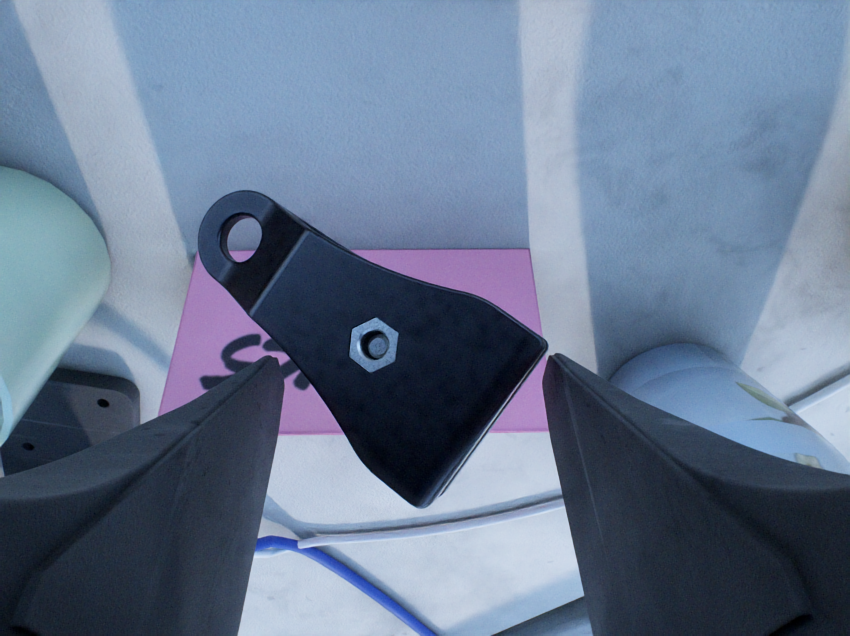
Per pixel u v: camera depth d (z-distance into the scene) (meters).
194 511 0.095
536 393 0.257
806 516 0.057
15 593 0.056
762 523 0.064
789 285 0.316
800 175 0.285
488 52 0.254
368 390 0.135
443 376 0.131
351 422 0.135
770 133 0.274
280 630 0.471
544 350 0.141
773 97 0.266
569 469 0.130
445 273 0.292
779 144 0.277
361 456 0.134
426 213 0.291
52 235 0.260
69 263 0.263
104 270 0.291
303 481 0.385
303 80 0.258
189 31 0.247
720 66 0.259
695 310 0.323
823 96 0.266
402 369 0.133
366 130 0.270
